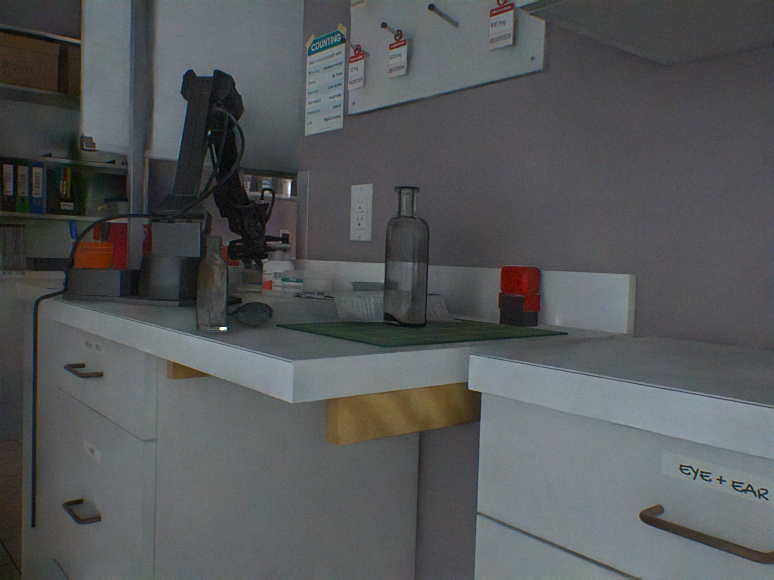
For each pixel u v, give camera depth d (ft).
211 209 14.965
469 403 2.470
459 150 3.959
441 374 2.373
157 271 3.865
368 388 2.178
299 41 5.406
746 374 2.017
